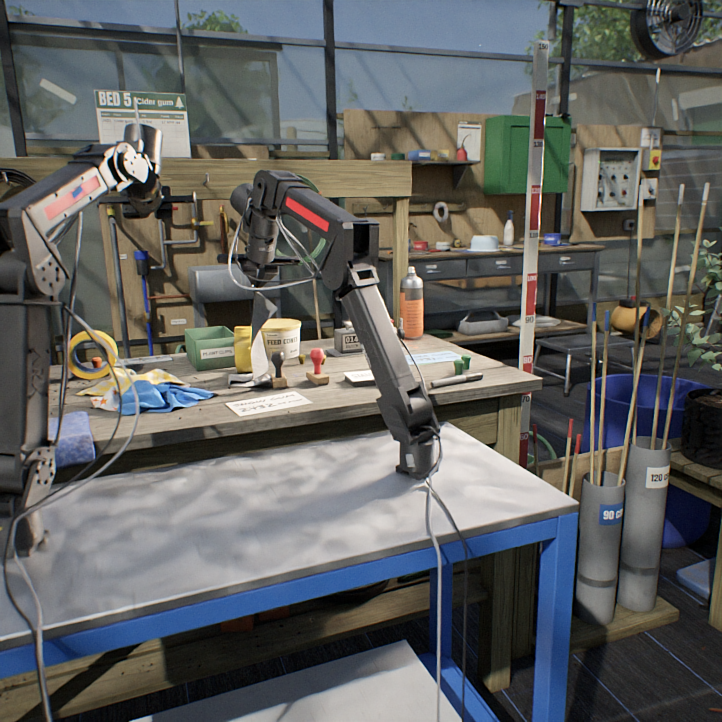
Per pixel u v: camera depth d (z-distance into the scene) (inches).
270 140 170.61
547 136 189.56
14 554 31.69
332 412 47.99
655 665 65.71
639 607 71.95
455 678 52.49
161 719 43.93
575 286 347.24
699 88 338.49
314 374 54.20
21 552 32.62
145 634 29.03
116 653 52.97
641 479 68.57
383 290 274.73
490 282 342.24
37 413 33.05
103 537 34.48
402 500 38.01
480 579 61.52
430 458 40.93
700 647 68.23
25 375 32.22
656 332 206.51
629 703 60.85
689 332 68.37
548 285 209.91
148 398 48.11
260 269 52.58
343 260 41.06
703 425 70.10
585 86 418.69
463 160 186.58
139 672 50.75
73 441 41.42
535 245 57.91
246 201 47.58
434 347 67.15
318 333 178.40
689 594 77.13
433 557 34.27
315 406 48.21
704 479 68.87
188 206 165.50
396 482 40.48
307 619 56.70
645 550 70.18
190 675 50.51
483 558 60.53
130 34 155.52
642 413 83.29
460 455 44.60
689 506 85.30
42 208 32.67
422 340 70.71
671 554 86.02
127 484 41.03
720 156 303.29
